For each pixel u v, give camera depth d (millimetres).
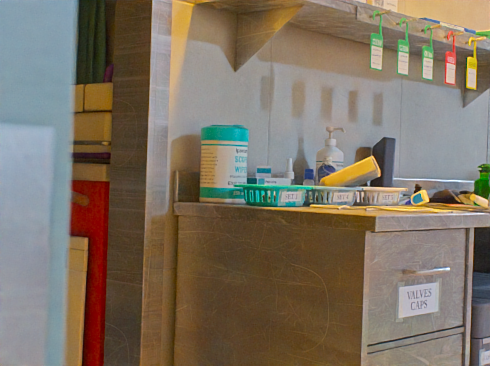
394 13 2194
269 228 1791
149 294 1939
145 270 1926
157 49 1937
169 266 1984
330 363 1681
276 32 2037
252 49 2084
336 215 1676
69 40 332
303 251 1731
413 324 1777
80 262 2100
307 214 1723
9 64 314
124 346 1960
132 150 1955
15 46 315
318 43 2360
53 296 330
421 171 2760
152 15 1922
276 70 2236
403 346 1753
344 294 1662
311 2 1955
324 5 1987
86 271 2121
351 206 2068
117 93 1994
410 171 2713
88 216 2121
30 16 320
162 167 1957
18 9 316
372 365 1673
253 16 2084
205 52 2049
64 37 331
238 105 2136
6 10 312
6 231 313
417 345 1790
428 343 1822
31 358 322
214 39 2070
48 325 329
